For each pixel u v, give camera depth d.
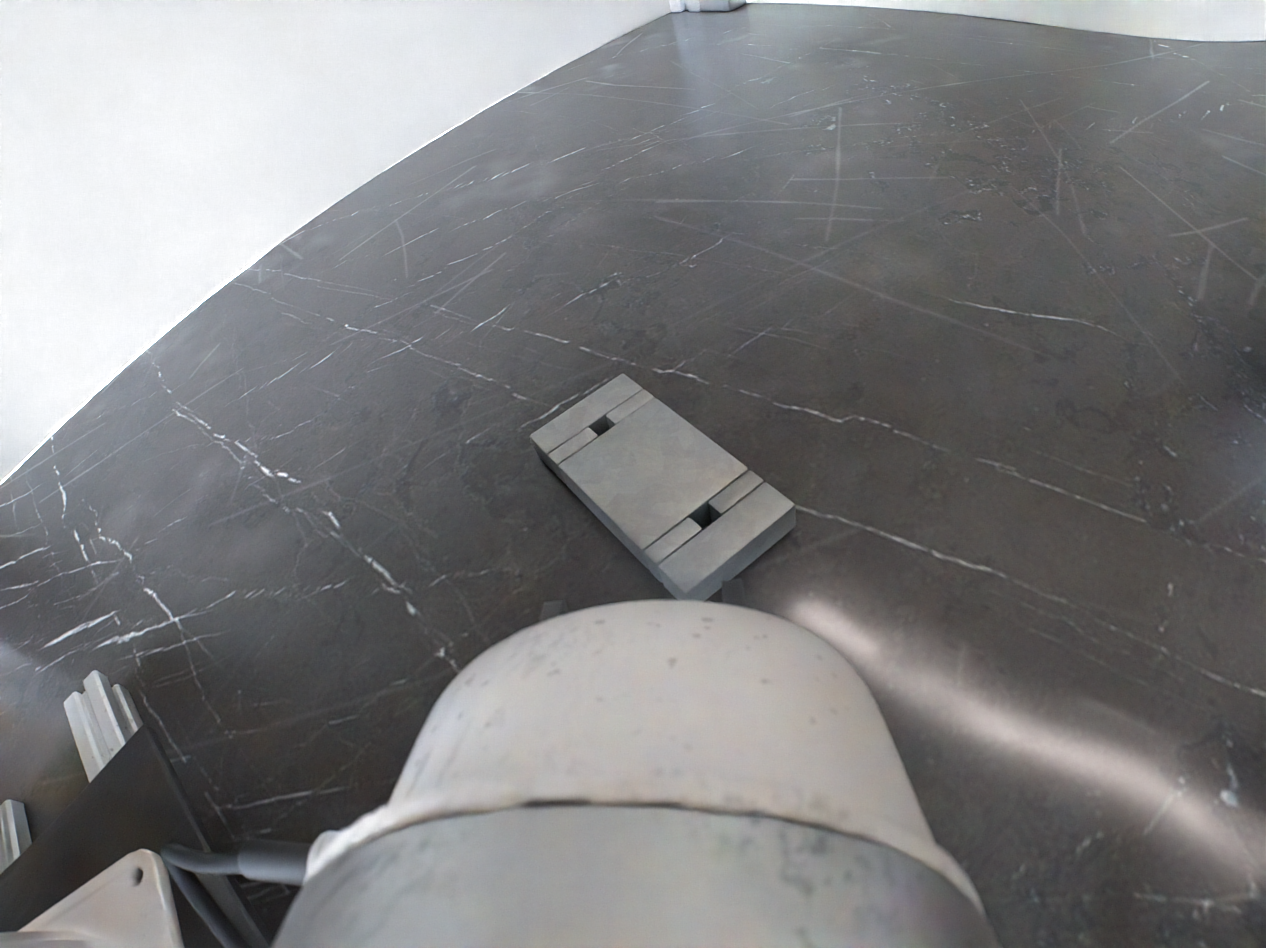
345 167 0.479
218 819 0.177
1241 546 0.159
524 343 0.297
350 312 0.358
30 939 0.111
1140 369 0.210
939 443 0.211
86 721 0.188
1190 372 0.204
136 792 0.159
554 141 0.456
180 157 0.378
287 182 0.448
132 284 0.387
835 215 0.313
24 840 0.177
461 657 0.200
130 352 0.404
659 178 0.378
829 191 0.330
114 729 0.182
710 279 0.298
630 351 0.277
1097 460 0.192
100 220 0.353
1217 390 0.196
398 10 0.449
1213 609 0.151
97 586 0.261
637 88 0.499
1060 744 0.143
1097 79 0.377
